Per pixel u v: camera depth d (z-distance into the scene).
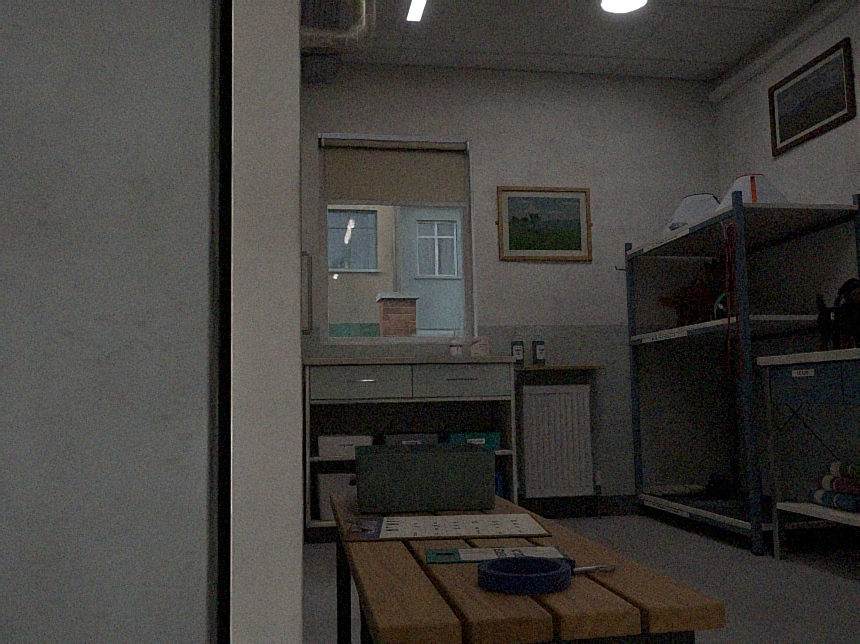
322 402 3.733
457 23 3.918
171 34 0.470
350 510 1.548
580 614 0.788
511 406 3.883
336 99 4.316
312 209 4.237
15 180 0.448
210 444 0.456
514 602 0.833
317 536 3.710
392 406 4.194
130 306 0.452
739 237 3.337
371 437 3.784
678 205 4.593
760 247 4.196
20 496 0.433
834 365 2.804
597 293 4.459
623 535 3.741
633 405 4.383
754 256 4.308
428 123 4.390
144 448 0.446
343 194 4.328
